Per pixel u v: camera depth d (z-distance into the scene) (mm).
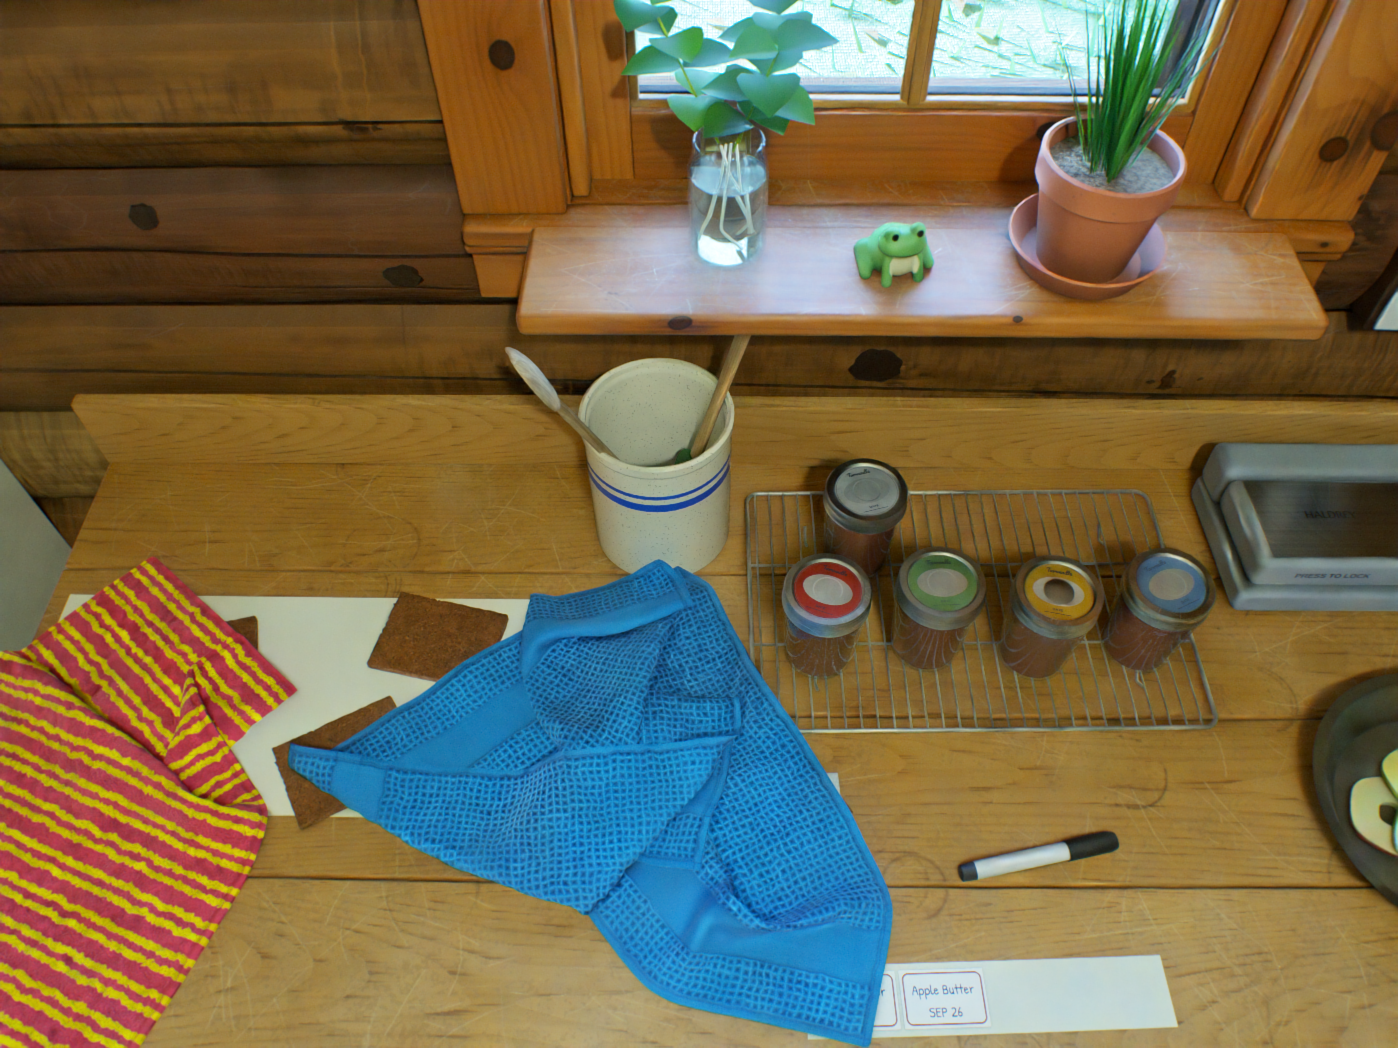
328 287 990
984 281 841
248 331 1044
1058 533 1047
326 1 794
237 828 868
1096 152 773
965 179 921
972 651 986
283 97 832
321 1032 793
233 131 856
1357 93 791
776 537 1065
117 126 853
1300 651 982
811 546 1058
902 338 1036
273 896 855
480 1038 791
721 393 944
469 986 813
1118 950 824
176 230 936
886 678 970
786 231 879
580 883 833
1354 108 801
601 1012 801
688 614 1009
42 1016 795
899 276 844
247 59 811
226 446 1105
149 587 1027
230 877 859
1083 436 1073
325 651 988
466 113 820
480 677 958
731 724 930
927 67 847
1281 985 807
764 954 822
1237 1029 789
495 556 1054
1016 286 837
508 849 855
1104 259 805
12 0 797
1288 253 860
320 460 1120
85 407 1060
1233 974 812
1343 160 837
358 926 840
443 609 1005
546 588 1031
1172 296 829
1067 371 1058
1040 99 870
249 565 1050
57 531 1285
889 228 806
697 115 755
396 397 1060
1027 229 868
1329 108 802
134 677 962
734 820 877
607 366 1064
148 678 959
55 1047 781
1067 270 825
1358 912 839
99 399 1062
